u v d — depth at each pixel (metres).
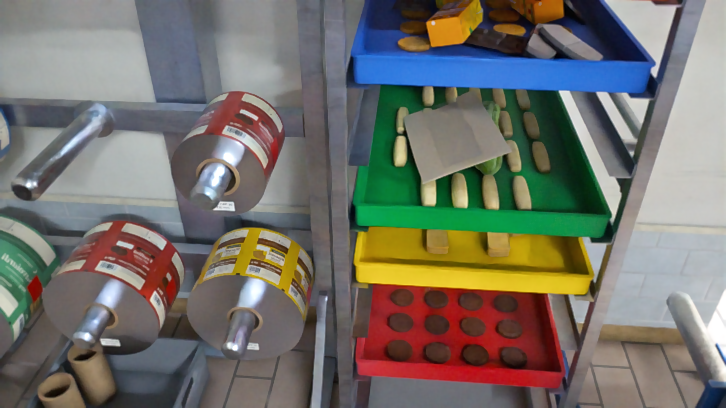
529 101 1.327
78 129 1.344
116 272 1.452
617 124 1.546
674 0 0.744
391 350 1.229
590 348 1.073
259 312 1.487
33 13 1.514
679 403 1.776
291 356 1.931
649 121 0.816
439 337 1.266
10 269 1.531
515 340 1.259
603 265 0.977
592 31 1.001
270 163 1.272
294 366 1.897
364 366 1.173
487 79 0.814
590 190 1.017
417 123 1.210
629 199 0.888
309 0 1.230
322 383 1.770
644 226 1.710
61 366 1.897
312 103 1.363
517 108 1.322
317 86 1.338
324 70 1.339
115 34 1.527
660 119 0.811
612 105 1.518
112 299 1.479
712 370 1.326
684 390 1.814
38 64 1.595
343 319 1.086
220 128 1.205
